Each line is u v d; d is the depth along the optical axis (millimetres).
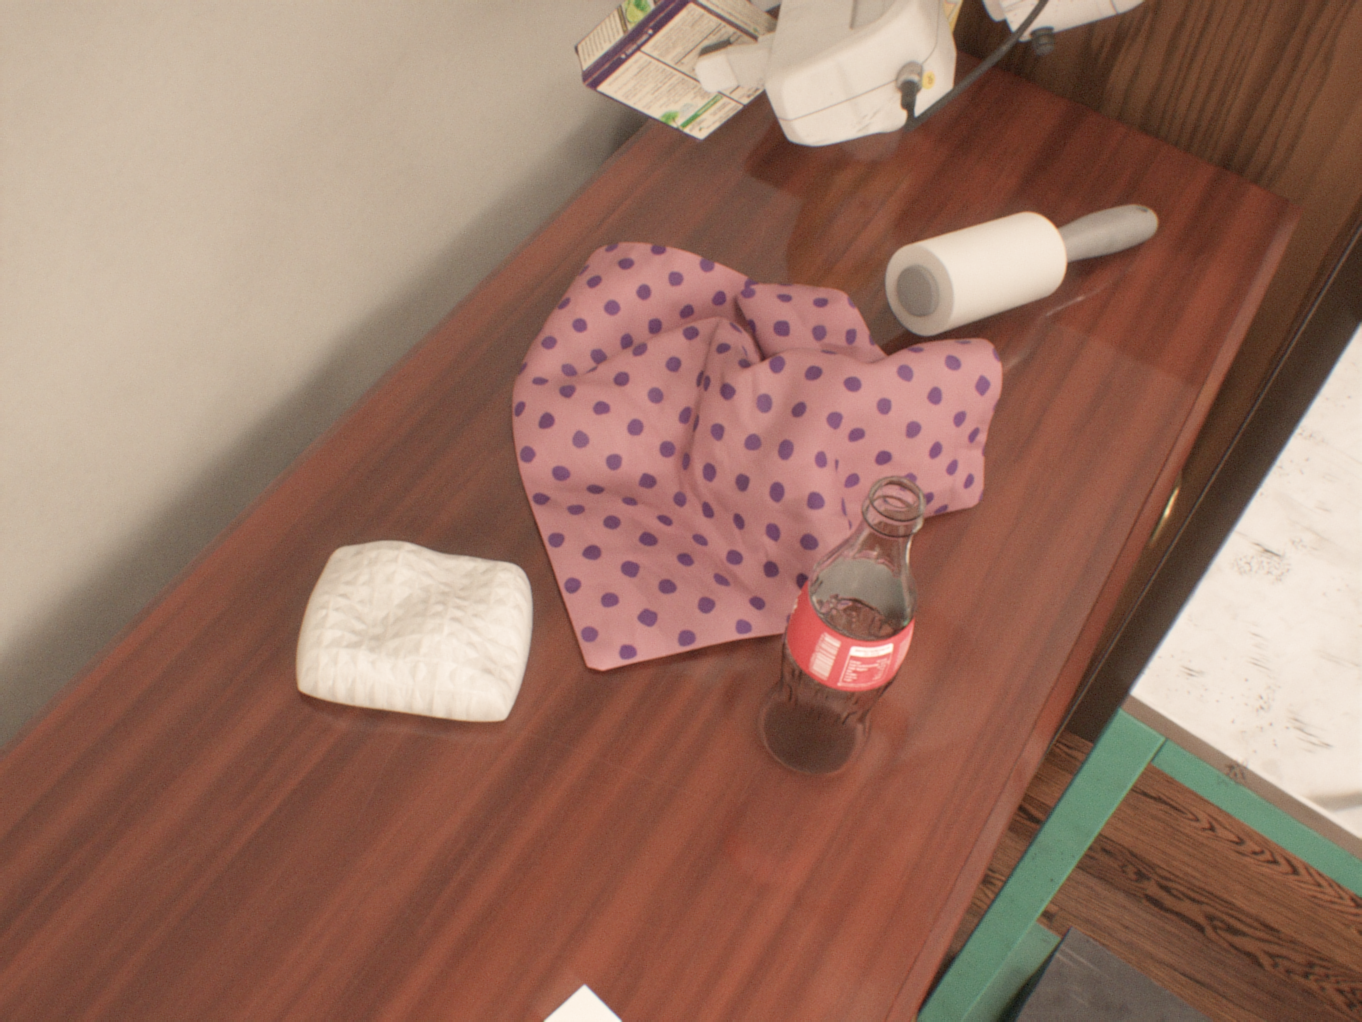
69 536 750
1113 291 983
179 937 643
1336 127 1081
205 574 756
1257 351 1230
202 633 736
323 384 911
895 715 762
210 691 717
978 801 738
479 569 750
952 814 732
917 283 887
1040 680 787
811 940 682
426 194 913
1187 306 984
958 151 1051
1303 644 793
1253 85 1092
